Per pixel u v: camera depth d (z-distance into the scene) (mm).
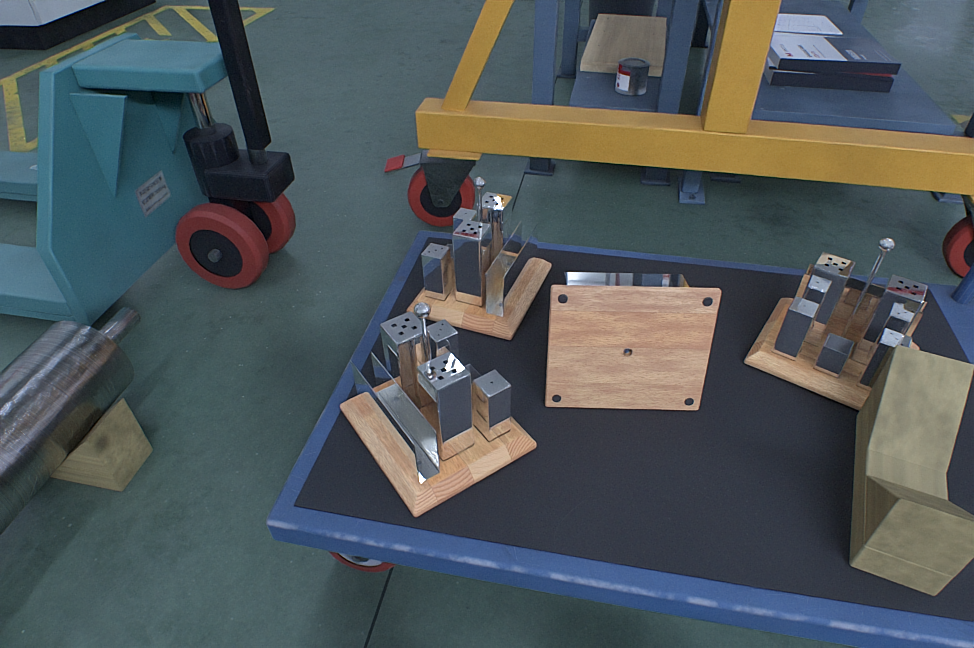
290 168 1176
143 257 1232
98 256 1117
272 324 1169
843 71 1534
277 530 665
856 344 816
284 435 965
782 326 785
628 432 744
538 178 1598
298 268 1307
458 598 765
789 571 607
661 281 758
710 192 1533
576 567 617
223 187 1130
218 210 1147
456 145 1267
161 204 1264
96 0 2728
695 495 676
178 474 910
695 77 2162
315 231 1418
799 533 638
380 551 648
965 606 575
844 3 2960
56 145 998
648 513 660
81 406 844
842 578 600
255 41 2567
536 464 711
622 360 737
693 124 1174
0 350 1123
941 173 1106
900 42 2480
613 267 1003
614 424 754
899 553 569
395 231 1412
